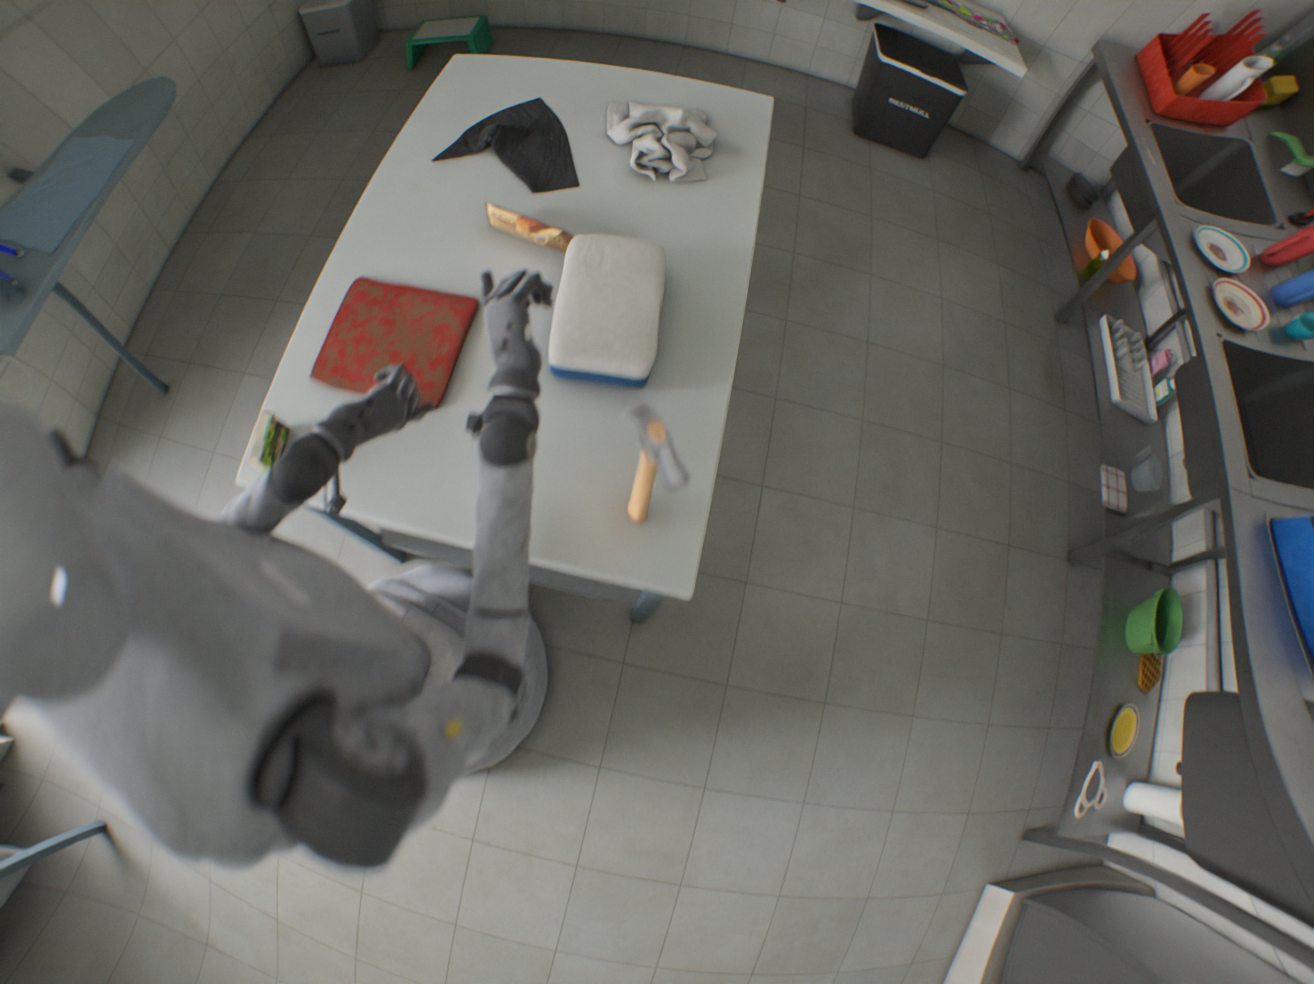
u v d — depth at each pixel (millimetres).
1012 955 1248
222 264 2089
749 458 1931
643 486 808
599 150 1191
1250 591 937
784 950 1505
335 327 1043
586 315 970
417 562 1803
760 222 2193
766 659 1763
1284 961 1140
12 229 1106
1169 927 1139
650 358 958
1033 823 1606
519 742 1635
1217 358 1131
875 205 2256
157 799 330
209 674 376
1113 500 1729
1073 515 1924
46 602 210
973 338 2102
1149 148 1395
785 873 1584
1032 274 2225
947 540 1881
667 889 1566
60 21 1258
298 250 2104
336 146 2268
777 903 1556
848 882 1573
